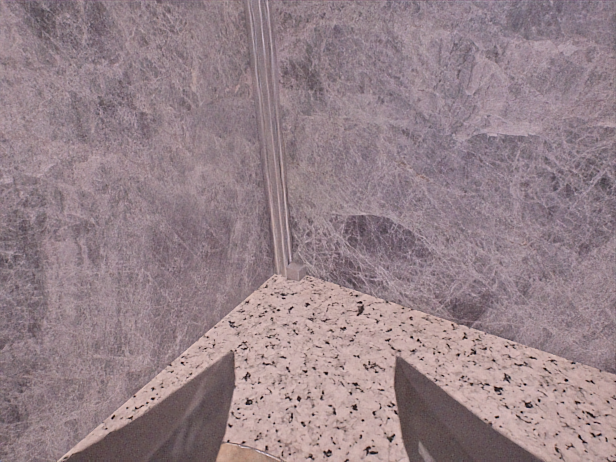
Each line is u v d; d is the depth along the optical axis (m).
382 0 0.507
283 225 0.747
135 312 0.543
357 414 0.527
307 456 0.482
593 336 0.551
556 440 0.481
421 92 0.531
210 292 0.662
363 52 0.549
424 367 0.588
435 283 0.651
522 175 0.509
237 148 0.639
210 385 0.099
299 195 0.724
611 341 0.541
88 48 0.417
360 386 0.565
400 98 0.549
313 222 0.734
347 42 0.555
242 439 0.505
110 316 0.511
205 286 0.649
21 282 0.413
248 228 0.709
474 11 0.460
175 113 0.525
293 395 0.558
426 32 0.496
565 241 0.517
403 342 0.633
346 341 0.641
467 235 0.585
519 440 0.484
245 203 0.687
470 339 0.630
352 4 0.529
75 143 0.427
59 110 0.407
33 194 0.404
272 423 0.522
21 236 0.403
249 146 0.663
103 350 0.514
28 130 0.387
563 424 0.499
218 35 0.556
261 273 0.775
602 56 0.418
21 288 0.414
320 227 0.730
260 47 0.598
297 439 0.501
